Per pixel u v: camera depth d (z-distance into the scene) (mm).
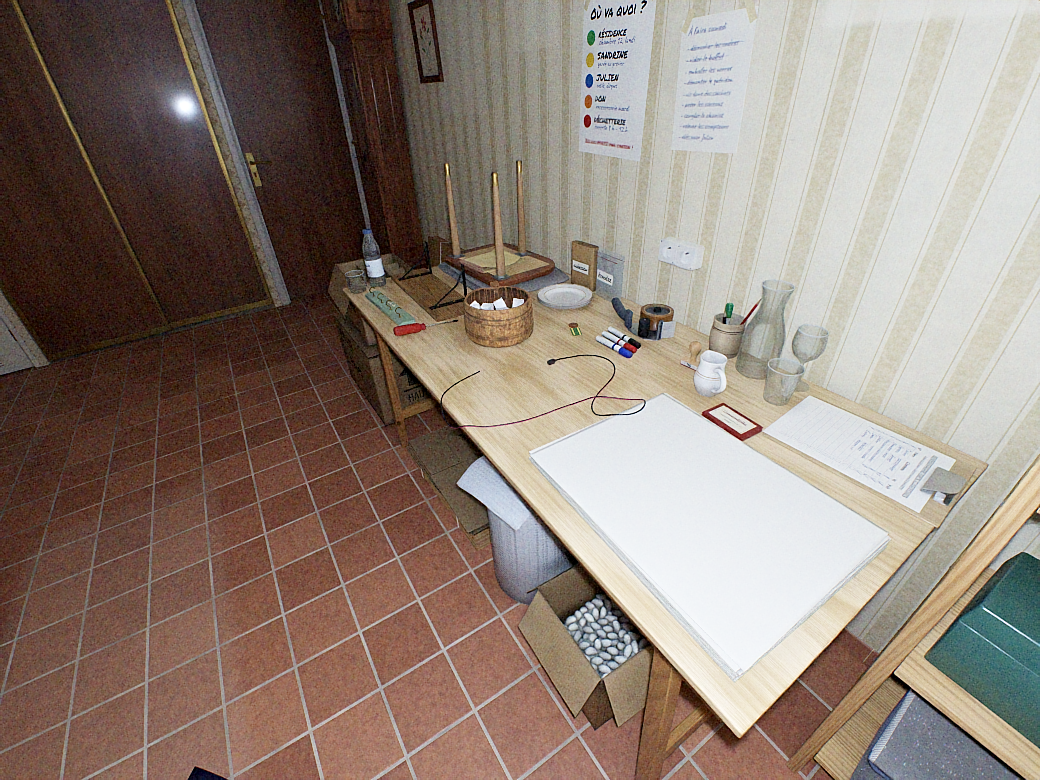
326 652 1379
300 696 1276
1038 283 747
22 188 2585
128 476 2062
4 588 1581
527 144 1817
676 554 704
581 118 1521
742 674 574
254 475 2043
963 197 794
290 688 1294
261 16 2835
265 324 3397
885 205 899
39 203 2656
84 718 1229
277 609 1501
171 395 2627
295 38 2980
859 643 1273
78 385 2766
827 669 1279
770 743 1140
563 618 1375
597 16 1324
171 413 2474
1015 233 751
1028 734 660
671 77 1198
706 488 815
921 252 875
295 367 2841
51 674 1330
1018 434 836
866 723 1046
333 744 1176
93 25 2470
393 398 1983
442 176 2561
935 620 683
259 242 3396
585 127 1520
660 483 829
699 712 1029
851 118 896
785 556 692
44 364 3004
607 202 1555
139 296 3150
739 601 636
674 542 723
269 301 3671
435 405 2150
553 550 1329
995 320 812
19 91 2403
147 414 2474
